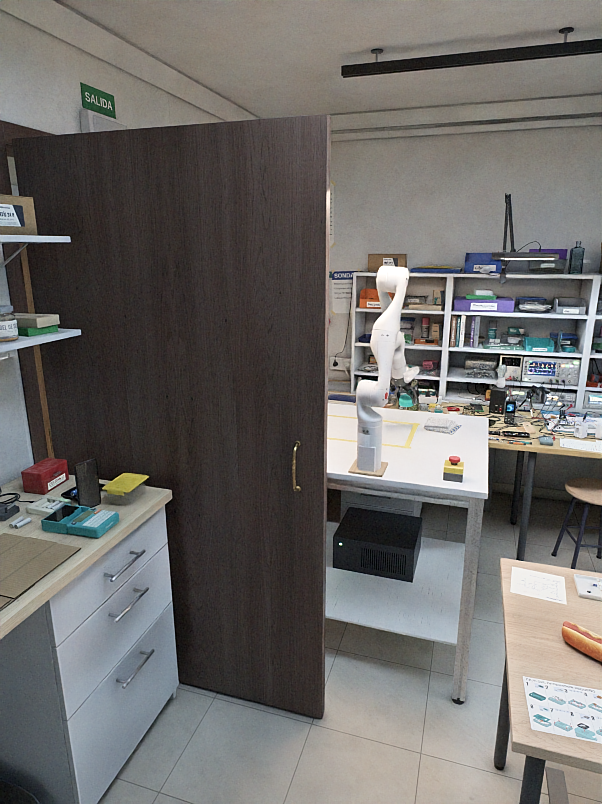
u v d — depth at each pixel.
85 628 1.538
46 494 1.842
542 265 3.235
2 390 1.886
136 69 2.419
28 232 1.640
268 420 1.758
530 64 2.560
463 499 1.871
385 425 2.518
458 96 3.103
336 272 3.839
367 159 3.584
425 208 3.552
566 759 1.062
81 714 1.551
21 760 1.605
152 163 1.653
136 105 2.473
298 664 1.980
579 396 3.210
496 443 2.736
